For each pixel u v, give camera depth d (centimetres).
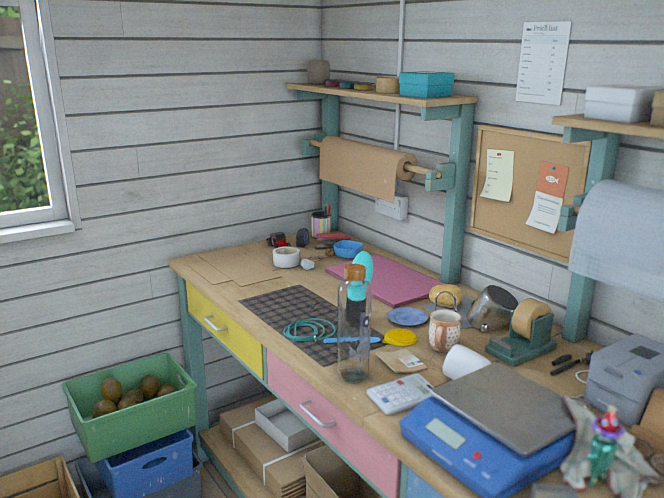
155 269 231.6
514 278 184.9
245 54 227.1
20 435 219.8
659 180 142.8
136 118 210.8
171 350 245.6
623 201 151.2
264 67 233.1
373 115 225.8
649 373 126.3
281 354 159.7
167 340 243.2
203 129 226.1
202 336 252.1
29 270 205.0
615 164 150.0
